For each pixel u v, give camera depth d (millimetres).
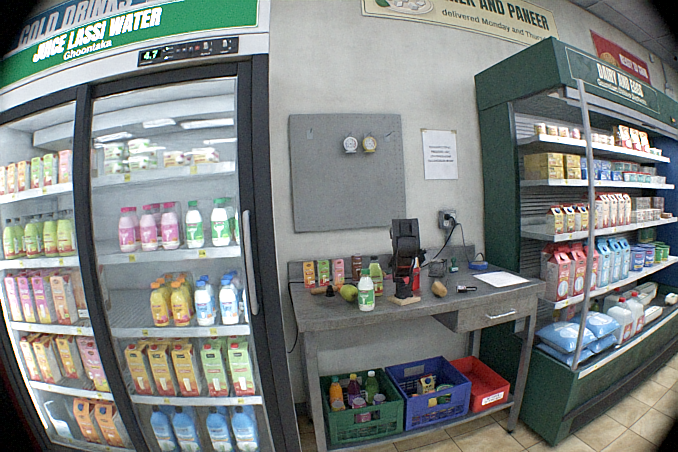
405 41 1788
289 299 1790
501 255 1775
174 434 1085
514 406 1442
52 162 872
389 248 1876
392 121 1789
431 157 1872
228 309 1052
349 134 1709
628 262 1544
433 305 1230
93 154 992
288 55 1668
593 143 1521
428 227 1912
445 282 1520
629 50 2276
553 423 1247
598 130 1984
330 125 1725
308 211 1743
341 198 1771
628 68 2260
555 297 1415
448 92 1869
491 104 1715
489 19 1881
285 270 1772
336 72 1729
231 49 879
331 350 1863
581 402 1230
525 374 1417
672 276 1862
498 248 1802
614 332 1455
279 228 1747
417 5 1773
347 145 1707
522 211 1864
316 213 1753
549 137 1441
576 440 1220
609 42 2177
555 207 1443
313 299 1392
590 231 1127
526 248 1894
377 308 1240
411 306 1234
